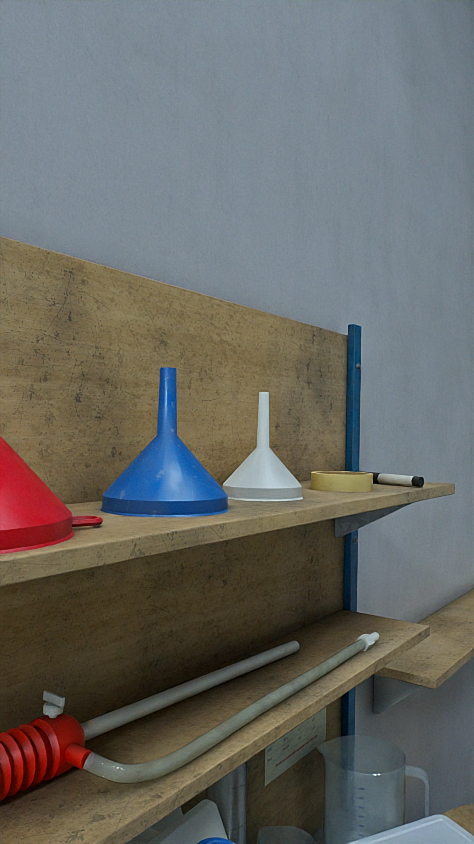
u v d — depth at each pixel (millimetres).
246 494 786
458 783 1939
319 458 1170
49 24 731
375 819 1216
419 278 1648
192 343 883
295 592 1107
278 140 1114
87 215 778
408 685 1398
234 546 965
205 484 655
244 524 622
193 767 649
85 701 738
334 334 1211
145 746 690
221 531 593
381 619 1180
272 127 1099
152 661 825
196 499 633
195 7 935
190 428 881
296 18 1158
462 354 1934
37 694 685
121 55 820
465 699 1987
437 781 1790
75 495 724
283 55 1124
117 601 776
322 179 1239
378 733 1470
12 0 693
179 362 862
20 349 665
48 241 733
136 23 840
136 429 799
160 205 879
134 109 839
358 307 1369
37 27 718
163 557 840
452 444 1867
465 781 1994
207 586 914
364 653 995
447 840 778
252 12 1049
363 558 1399
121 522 580
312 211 1210
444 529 1818
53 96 736
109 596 766
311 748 1154
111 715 689
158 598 833
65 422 712
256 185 1062
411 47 1592
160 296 831
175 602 860
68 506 691
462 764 1969
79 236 768
